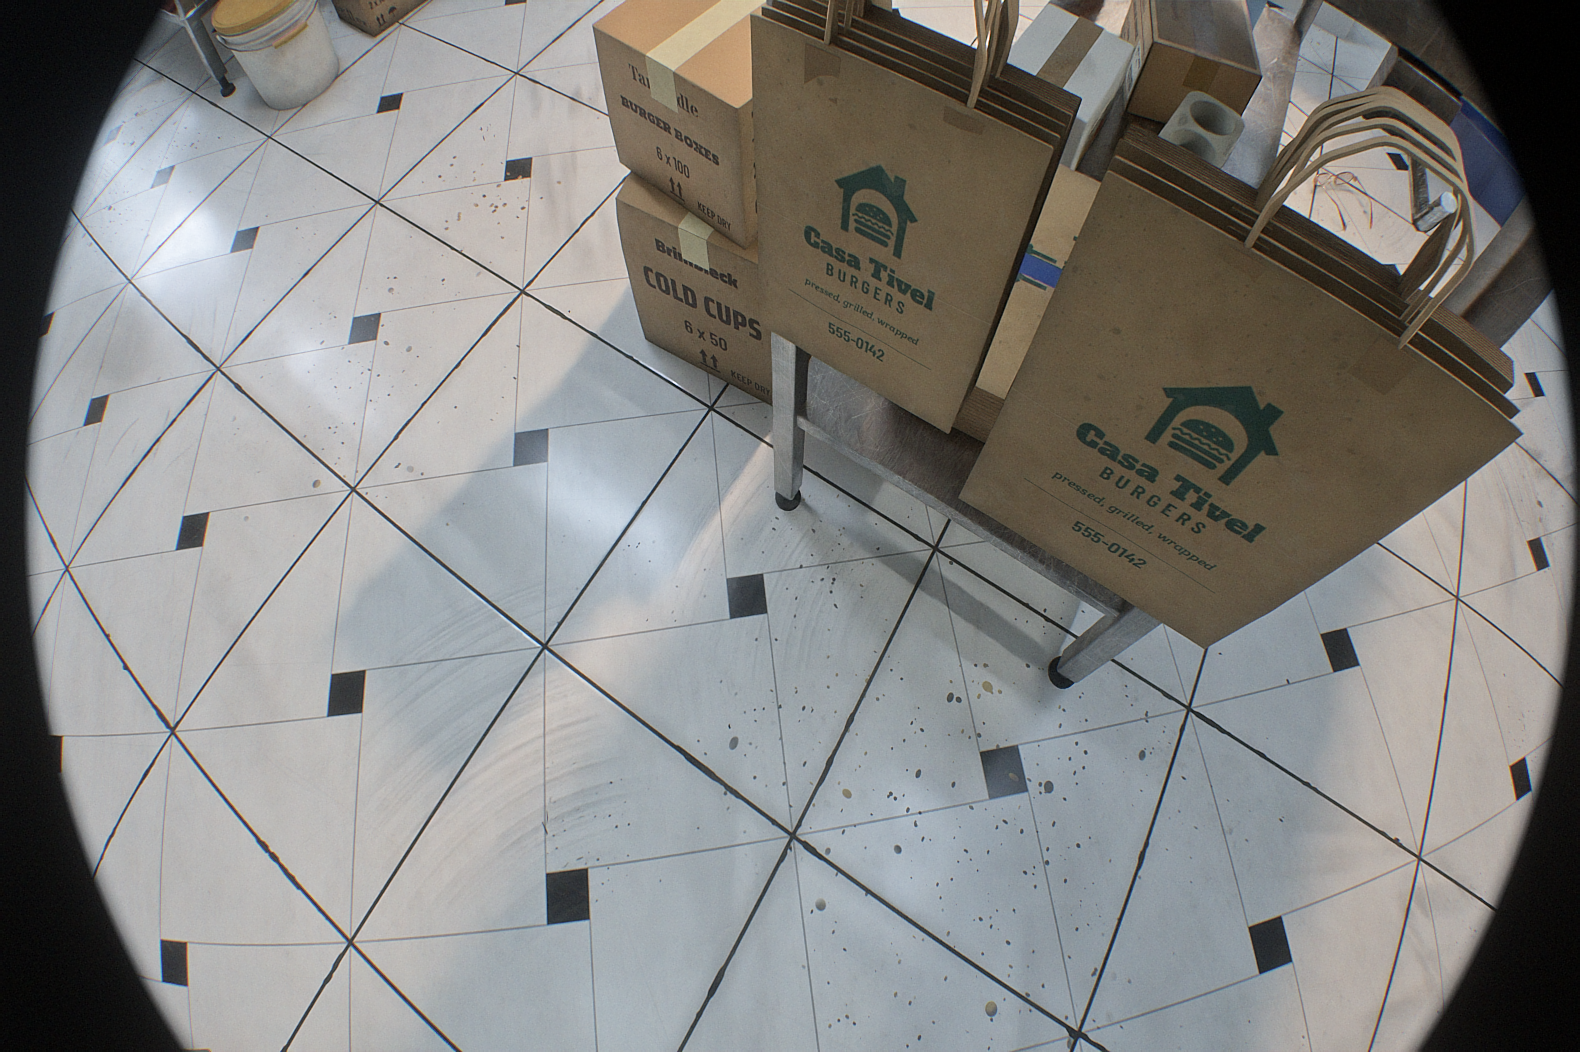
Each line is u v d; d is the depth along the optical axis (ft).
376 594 3.428
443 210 4.499
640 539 3.592
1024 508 1.918
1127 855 3.038
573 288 4.242
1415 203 0.787
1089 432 1.563
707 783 3.127
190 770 3.025
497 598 3.443
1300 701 3.330
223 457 3.718
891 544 3.619
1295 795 3.144
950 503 2.801
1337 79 5.559
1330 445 1.209
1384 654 3.435
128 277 4.284
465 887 2.910
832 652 3.383
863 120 1.289
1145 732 3.263
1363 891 2.956
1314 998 2.772
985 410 2.747
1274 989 2.797
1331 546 1.374
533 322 4.131
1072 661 3.087
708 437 3.845
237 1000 2.635
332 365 3.983
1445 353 1.001
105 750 3.017
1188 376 1.298
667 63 2.604
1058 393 1.532
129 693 3.149
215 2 4.543
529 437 3.815
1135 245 1.170
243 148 4.794
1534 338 4.467
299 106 4.974
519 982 2.771
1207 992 2.802
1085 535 1.849
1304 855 3.031
